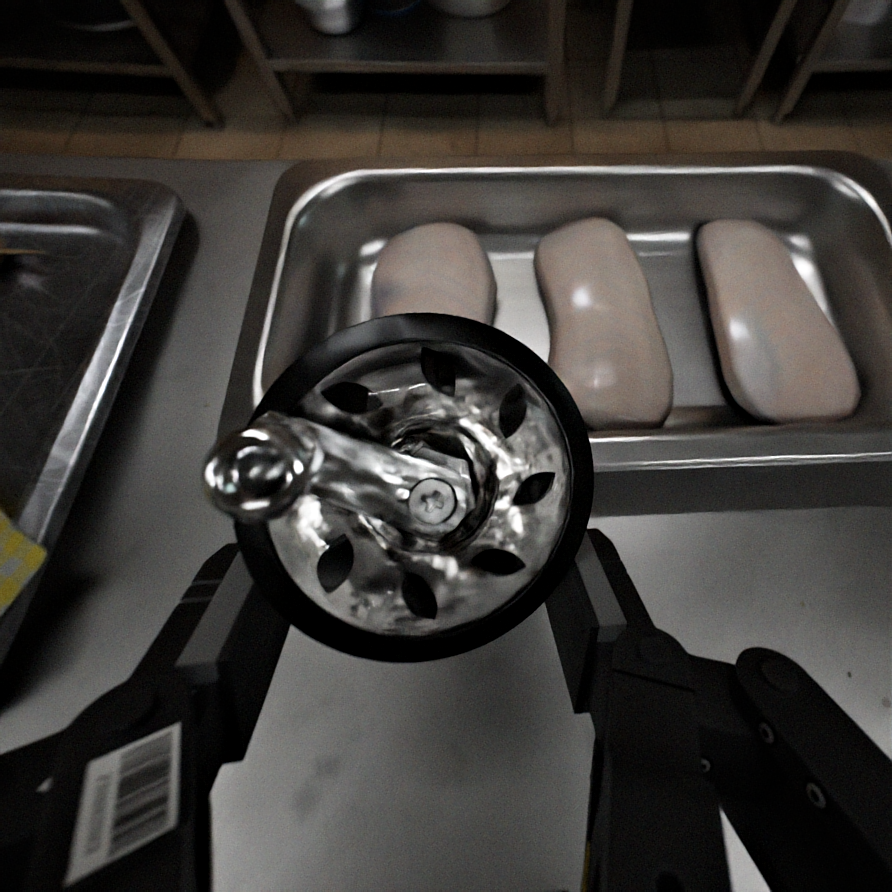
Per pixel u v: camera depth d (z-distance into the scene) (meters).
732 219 0.280
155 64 1.351
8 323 0.259
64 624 0.203
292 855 0.175
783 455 0.198
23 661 0.198
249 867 0.174
